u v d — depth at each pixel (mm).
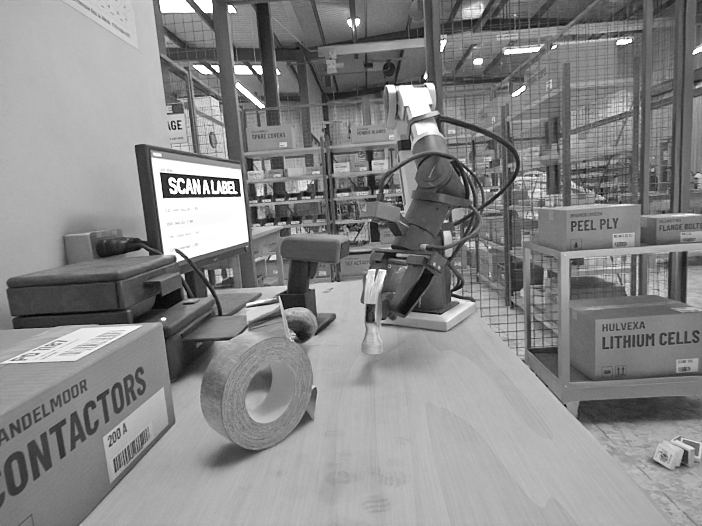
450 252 801
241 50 13331
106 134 946
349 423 466
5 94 684
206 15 11356
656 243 2011
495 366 587
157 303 759
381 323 824
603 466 366
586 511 318
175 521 338
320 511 337
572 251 1871
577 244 1949
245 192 2441
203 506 352
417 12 7063
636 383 1943
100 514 352
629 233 1948
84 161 866
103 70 951
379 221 622
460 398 504
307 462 402
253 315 564
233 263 2962
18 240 690
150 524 336
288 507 344
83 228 849
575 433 417
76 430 342
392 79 19241
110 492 379
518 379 543
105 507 360
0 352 405
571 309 2161
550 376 2079
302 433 453
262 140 5398
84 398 353
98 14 945
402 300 592
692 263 5457
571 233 1942
